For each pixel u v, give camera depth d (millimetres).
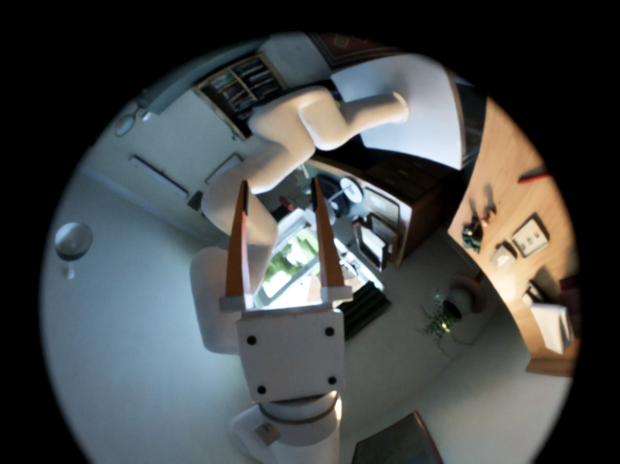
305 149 220
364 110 172
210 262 199
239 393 1088
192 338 1045
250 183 210
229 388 1043
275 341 99
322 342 104
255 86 539
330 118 180
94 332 312
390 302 1115
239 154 1427
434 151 229
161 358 705
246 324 95
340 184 934
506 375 305
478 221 271
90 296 332
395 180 647
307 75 427
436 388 804
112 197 551
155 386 557
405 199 634
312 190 119
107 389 264
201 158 1177
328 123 191
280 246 2041
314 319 102
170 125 526
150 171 804
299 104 141
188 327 1071
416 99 106
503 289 299
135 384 446
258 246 296
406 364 1061
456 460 216
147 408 429
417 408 775
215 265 201
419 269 1161
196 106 511
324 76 398
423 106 115
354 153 1130
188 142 884
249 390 98
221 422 773
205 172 1371
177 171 1105
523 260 165
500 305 742
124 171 527
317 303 121
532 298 145
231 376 1147
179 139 772
